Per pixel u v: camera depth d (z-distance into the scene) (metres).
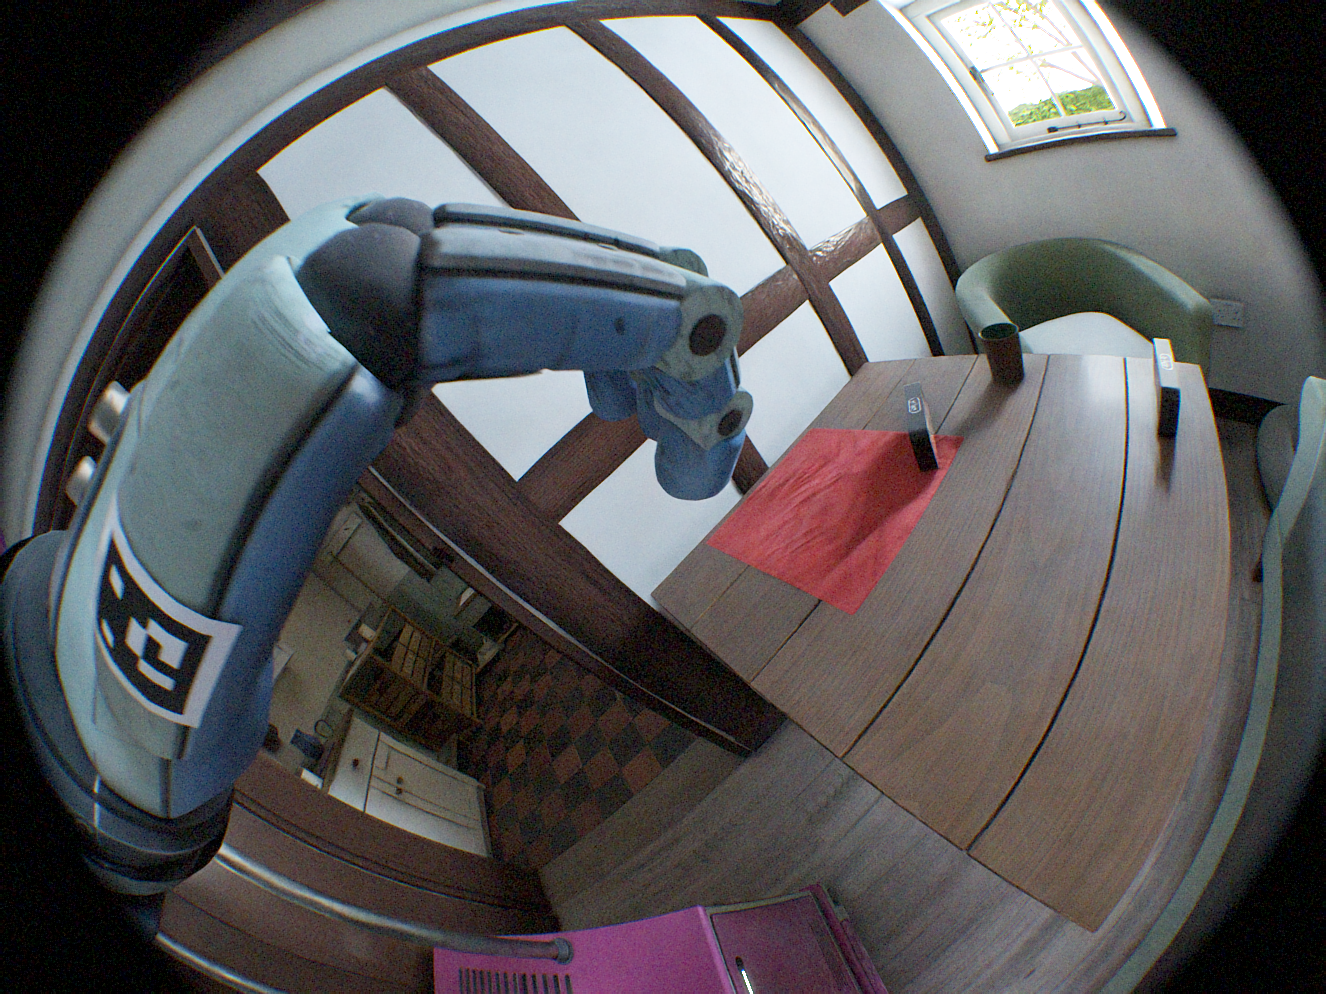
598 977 0.254
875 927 0.447
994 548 0.336
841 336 0.833
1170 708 0.103
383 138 0.299
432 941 0.194
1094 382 0.334
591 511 0.659
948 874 0.457
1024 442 0.387
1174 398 0.171
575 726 1.588
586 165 0.490
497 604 0.615
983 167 0.649
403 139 0.319
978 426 0.464
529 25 0.282
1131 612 0.179
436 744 1.976
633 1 0.322
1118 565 0.211
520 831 1.237
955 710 0.259
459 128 0.357
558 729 1.635
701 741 1.178
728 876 0.751
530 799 1.364
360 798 0.871
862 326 0.869
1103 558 0.229
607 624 0.713
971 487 0.410
